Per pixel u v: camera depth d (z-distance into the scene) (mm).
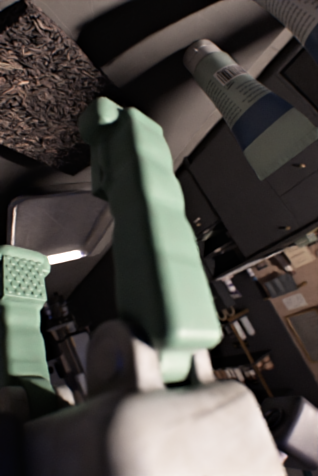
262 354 2129
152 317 54
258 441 52
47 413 90
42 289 140
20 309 127
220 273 1981
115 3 158
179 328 52
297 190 1321
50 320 3763
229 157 1590
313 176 1244
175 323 52
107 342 57
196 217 1923
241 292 2298
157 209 69
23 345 113
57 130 219
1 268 137
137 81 230
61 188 319
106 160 88
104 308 3498
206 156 1721
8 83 163
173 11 178
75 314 4501
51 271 3065
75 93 192
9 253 144
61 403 95
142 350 53
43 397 93
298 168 1292
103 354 57
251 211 1554
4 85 162
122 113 93
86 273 3742
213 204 1760
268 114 188
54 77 173
